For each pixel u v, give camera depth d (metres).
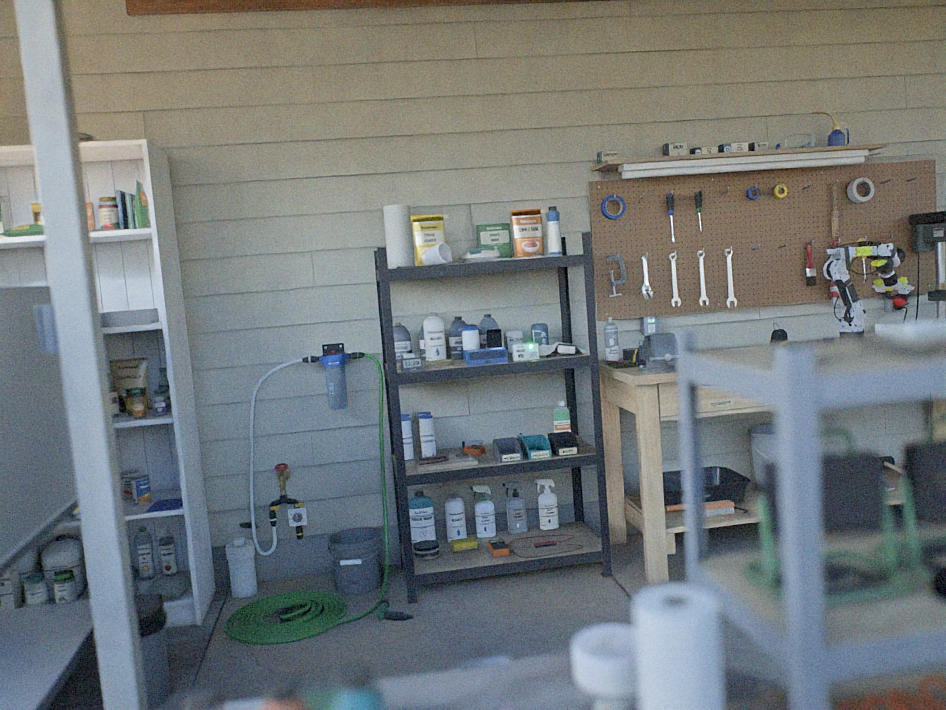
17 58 3.615
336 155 3.855
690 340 1.589
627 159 3.783
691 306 4.117
